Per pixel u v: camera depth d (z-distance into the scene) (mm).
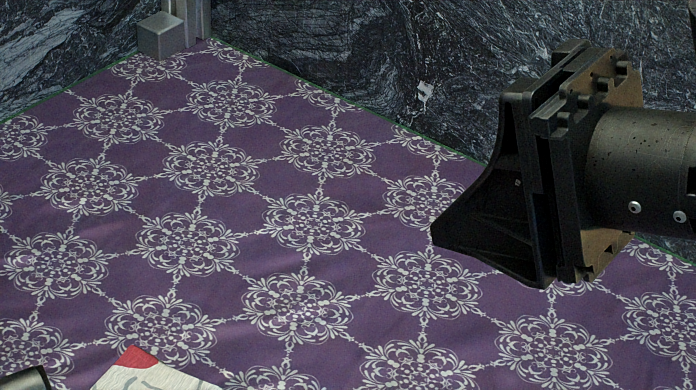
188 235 1221
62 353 1092
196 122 1370
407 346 1113
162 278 1172
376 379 1081
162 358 1092
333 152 1335
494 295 1169
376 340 1118
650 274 1199
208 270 1183
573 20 1178
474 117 1308
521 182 634
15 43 1333
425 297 1164
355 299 1158
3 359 1084
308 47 1416
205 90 1419
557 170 595
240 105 1398
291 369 1087
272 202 1266
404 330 1129
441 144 1353
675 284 1189
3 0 1297
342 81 1406
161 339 1110
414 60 1325
